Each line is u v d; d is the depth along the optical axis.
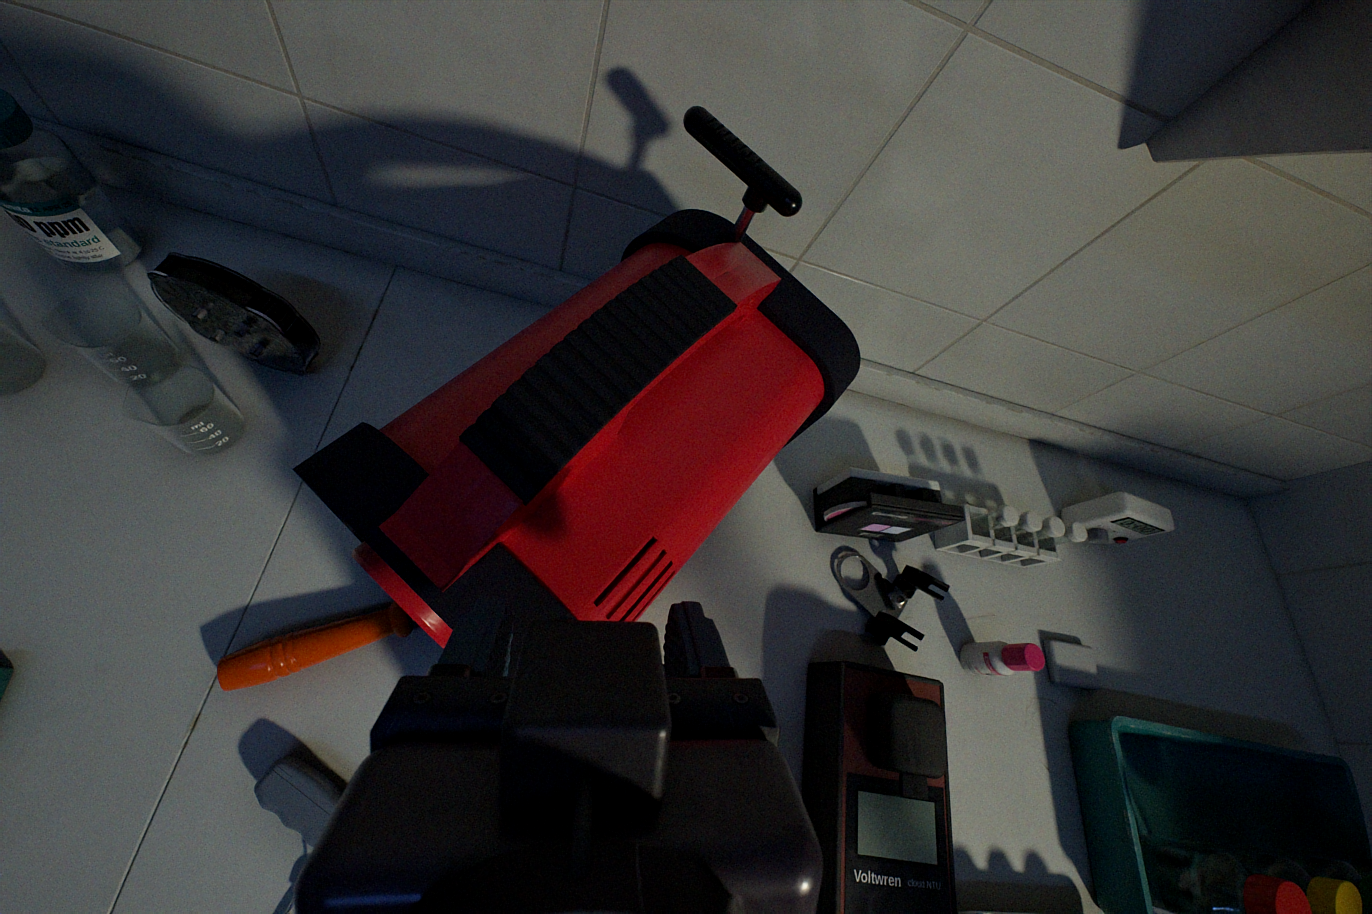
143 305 0.466
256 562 0.418
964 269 0.492
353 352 0.503
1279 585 0.767
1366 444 0.678
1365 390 0.585
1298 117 0.291
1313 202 0.400
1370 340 0.518
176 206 0.508
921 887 0.414
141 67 0.405
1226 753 0.613
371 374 0.500
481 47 0.364
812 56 0.347
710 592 0.515
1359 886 0.470
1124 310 0.516
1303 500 0.763
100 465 0.413
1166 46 0.322
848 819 0.417
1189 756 0.601
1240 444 0.709
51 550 0.385
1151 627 0.663
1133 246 0.450
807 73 0.357
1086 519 0.654
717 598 0.515
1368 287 0.463
